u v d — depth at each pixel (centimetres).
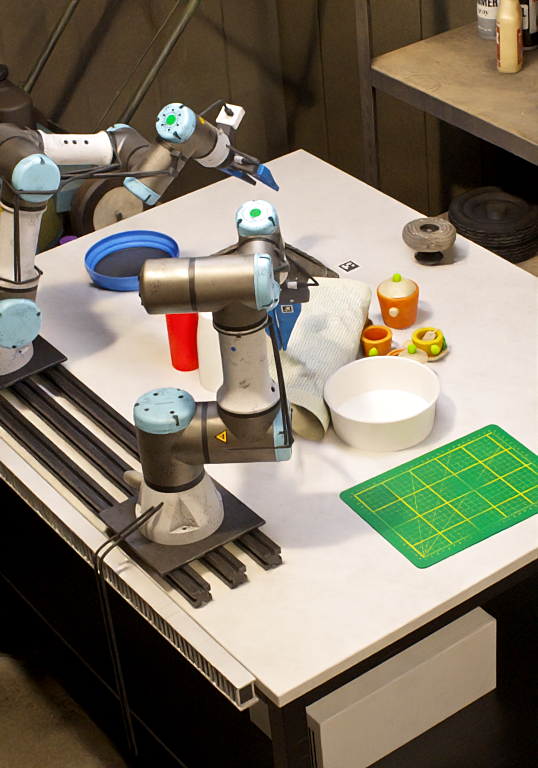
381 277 306.0
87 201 337.8
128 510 249.6
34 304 266.4
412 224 307.1
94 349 293.8
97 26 400.0
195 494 240.2
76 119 408.2
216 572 240.2
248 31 427.3
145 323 299.5
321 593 236.3
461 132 385.0
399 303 286.7
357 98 415.1
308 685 222.9
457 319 292.3
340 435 265.3
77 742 317.2
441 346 282.3
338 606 233.8
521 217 346.0
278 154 451.1
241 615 233.9
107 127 414.6
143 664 300.3
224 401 231.9
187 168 435.0
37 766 312.6
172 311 223.3
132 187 267.4
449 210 351.1
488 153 379.7
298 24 423.8
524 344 284.2
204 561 242.4
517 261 347.3
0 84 338.8
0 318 264.1
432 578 237.0
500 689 287.8
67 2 392.1
